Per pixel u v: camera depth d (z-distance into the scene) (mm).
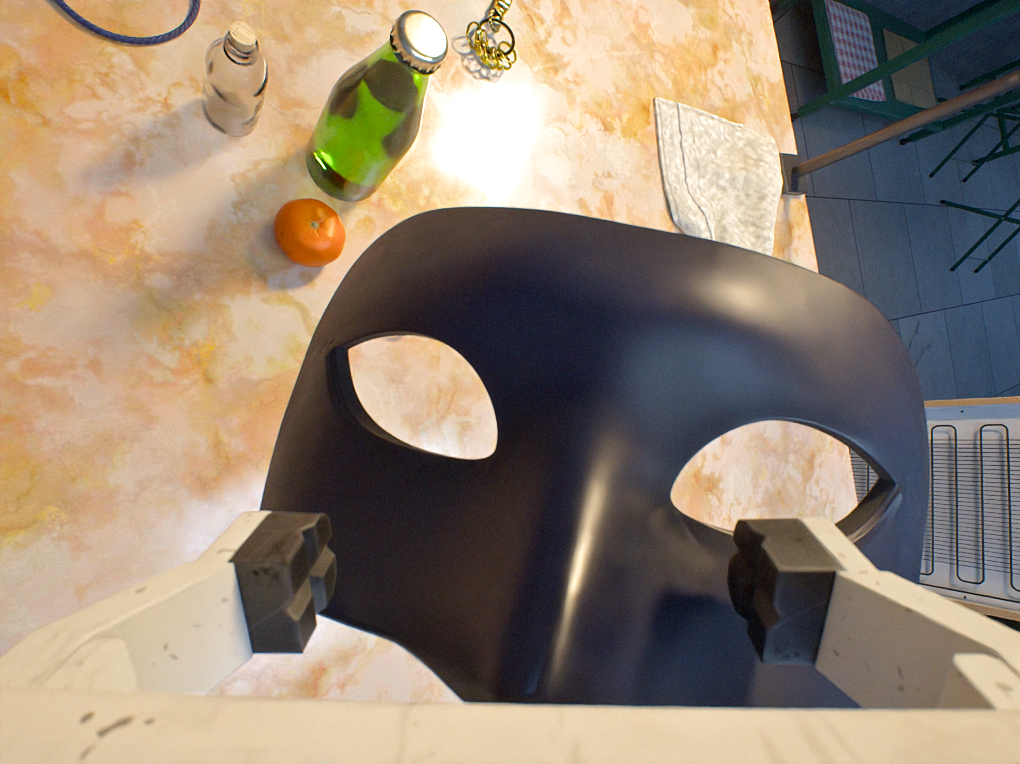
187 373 386
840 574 77
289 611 84
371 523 111
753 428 726
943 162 2984
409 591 98
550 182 575
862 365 118
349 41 469
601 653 81
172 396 380
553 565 87
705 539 105
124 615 69
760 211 704
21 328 339
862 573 77
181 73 398
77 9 366
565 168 588
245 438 402
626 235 121
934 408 1505
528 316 112
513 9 568
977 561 1372
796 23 2404
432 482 112
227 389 398
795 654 83
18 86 346
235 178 412
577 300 109
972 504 1403
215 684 81
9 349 335
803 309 117
